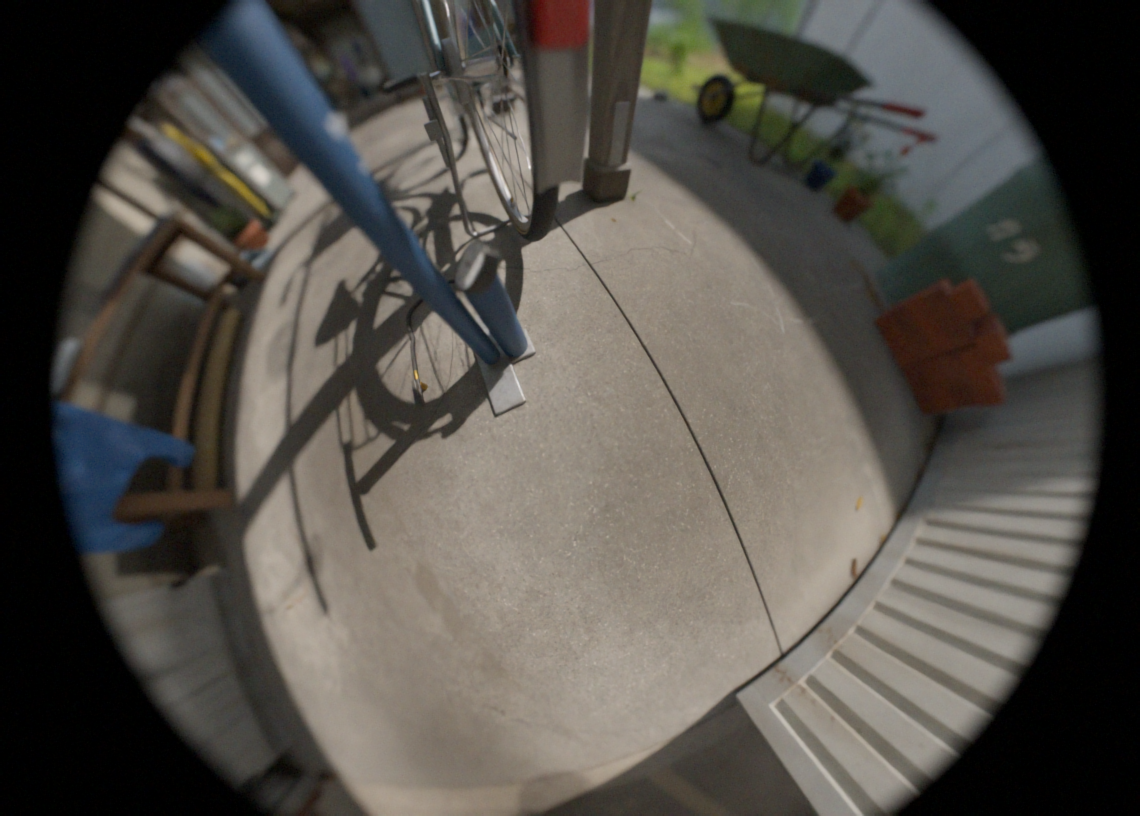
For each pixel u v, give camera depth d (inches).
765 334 17.42
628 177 19.56
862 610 8.25
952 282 10.78
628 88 10.90
